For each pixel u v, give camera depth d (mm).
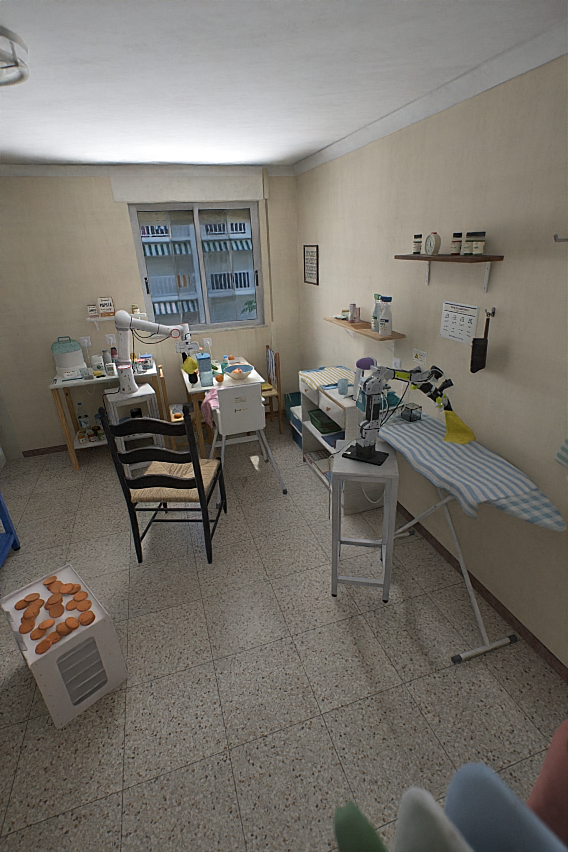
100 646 1782
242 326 4244
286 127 2463
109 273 3671
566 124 1452
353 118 2343
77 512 3167
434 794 1491
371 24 1312
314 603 2282
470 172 1886
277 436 4236
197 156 3169
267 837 1404
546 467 1754
